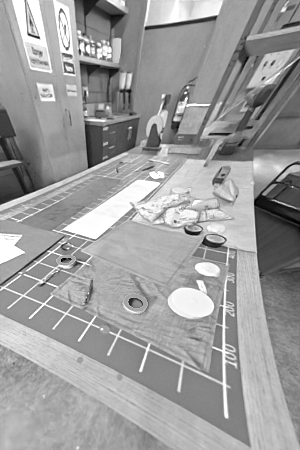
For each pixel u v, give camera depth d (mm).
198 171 844
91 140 2482
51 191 647
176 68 2667
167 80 2766
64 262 356
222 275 334
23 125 1807
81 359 219
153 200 595
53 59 1649
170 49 2591
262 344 240
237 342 240
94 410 820
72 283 312
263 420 187
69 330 246
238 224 480
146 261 361
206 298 270
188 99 2742
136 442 758
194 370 213
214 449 171
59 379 901
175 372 211
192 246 404
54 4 1547
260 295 301
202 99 2757
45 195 618
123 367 213
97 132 2378
